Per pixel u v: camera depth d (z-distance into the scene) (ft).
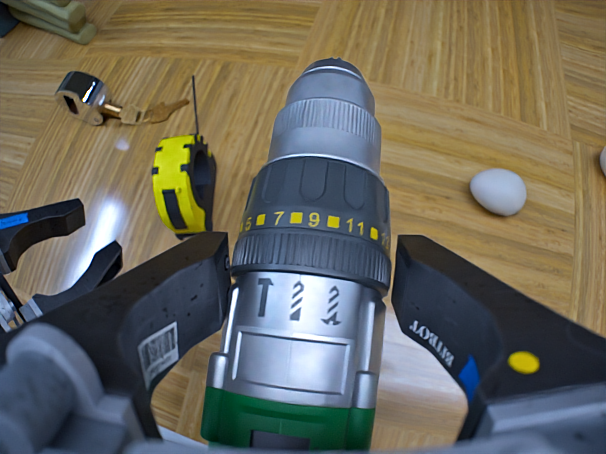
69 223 0.865
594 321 0.974
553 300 1.014
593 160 1.139
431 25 1.378
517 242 1.082
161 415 1.019
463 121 1.225
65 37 1.608
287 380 0.326
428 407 0.967
